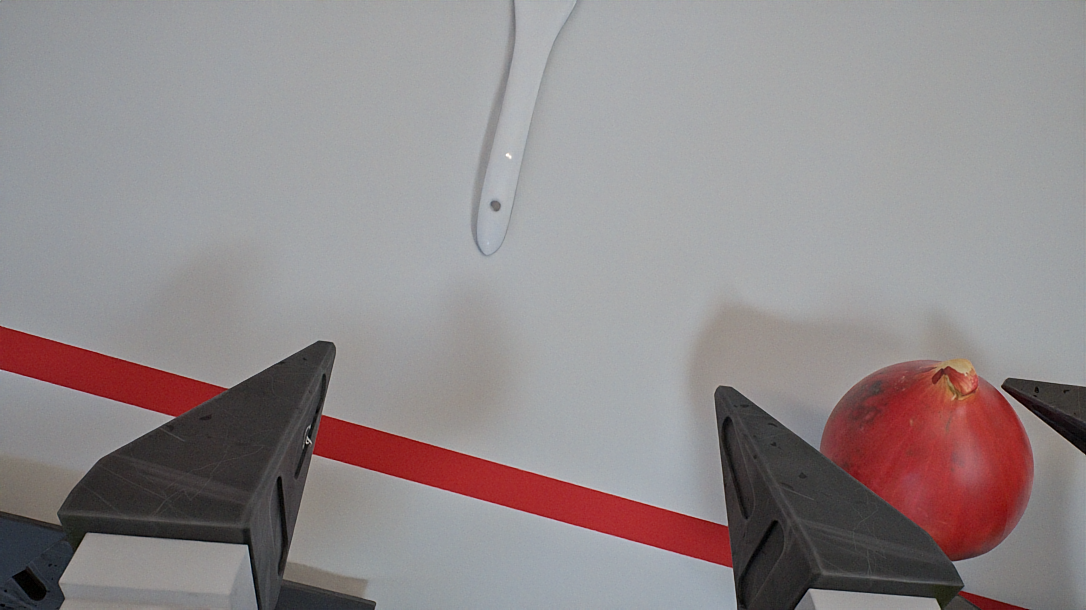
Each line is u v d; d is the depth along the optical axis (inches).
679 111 14.37
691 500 14.49
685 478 14.47
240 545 4.21
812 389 14.62
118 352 13.73
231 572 4.07
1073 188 14.93
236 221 13.84
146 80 13.70
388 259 14.04
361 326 14.02
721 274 14.47
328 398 13.99
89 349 13.69
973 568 14.89
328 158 13.94
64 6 13.58
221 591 3.98
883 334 14.70
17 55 13.54
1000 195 14.83
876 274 14.68
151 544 4.12
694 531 14.49
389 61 13.99
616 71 14.28
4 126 13.54
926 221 14.73
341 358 14.00
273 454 4.73
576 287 14.28
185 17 13.73
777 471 5.52
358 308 14.01
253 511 4.26
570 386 14.30
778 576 5.06
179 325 13.79
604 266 14.31
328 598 13.02
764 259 14.52
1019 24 14.81
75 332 13.67
